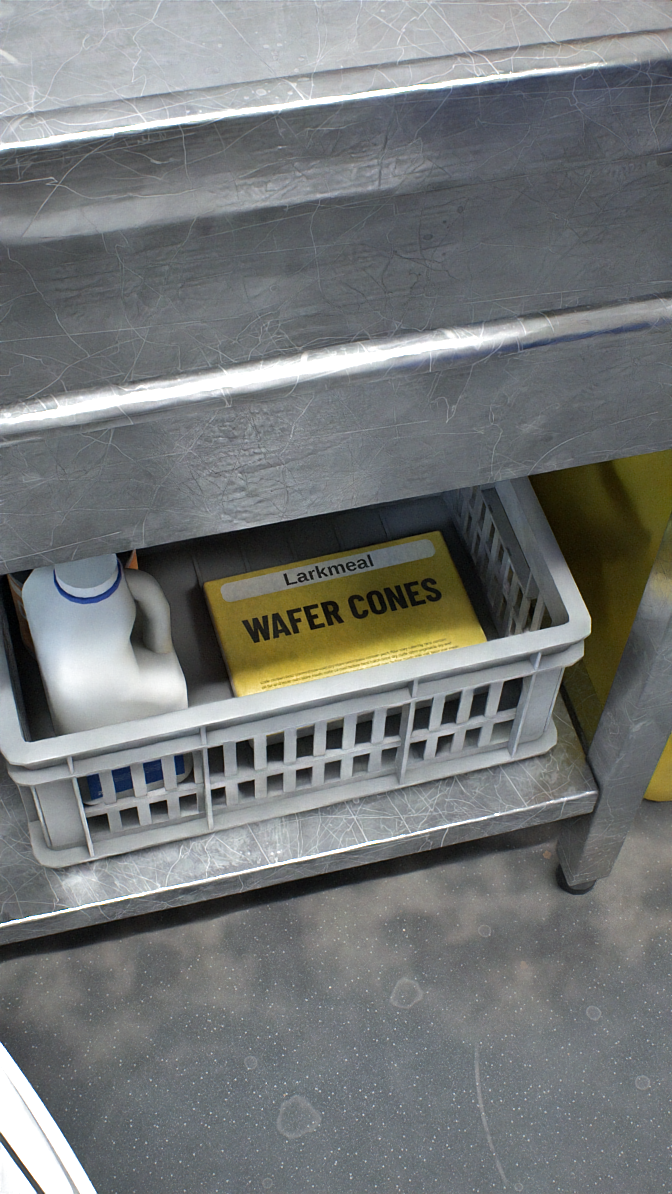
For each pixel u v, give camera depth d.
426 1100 1.225
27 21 0.565
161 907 1.133
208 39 0.561
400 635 1.209
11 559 0.747
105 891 1.109
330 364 0.570
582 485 1.304
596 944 1.306
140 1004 1.263
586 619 1.053
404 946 1.300
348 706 1.042
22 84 0.543
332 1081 1.232
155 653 1.056
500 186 0.629
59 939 1.293
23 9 0.569
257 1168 1.190
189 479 0.733
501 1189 1.186
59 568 0.961
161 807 1.138
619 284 0.698
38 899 1.103
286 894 1.324
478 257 0.660
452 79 0.546
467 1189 1.186
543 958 1.297
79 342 0.641
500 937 1.307
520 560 1.161
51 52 0.554
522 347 0.585
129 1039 1.246
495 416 0.754
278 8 0.573
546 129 0.573
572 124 0.574
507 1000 1.275
